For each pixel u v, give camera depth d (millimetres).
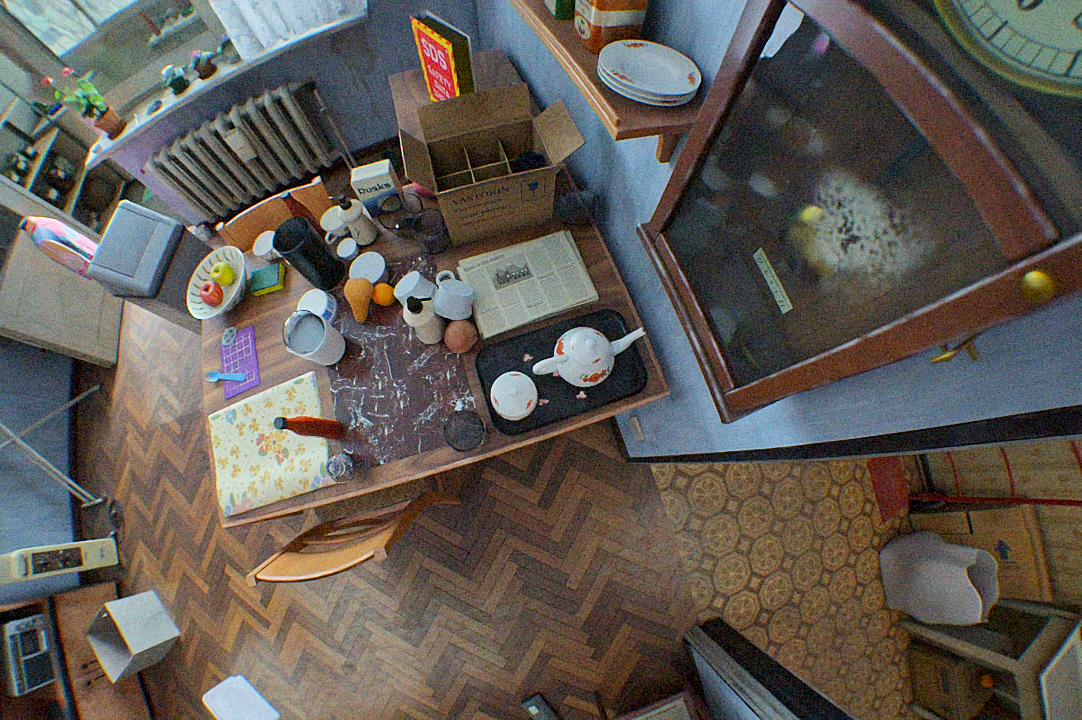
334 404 814
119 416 1553
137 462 1484
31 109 1218
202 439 1526
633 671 1261
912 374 256
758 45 186
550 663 1282
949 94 91
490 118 758
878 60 114
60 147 1435
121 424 1540
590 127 795
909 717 1041
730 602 1326
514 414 726
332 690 1225
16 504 1005
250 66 1055
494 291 859
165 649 1176
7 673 599
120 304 1714
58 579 1094
